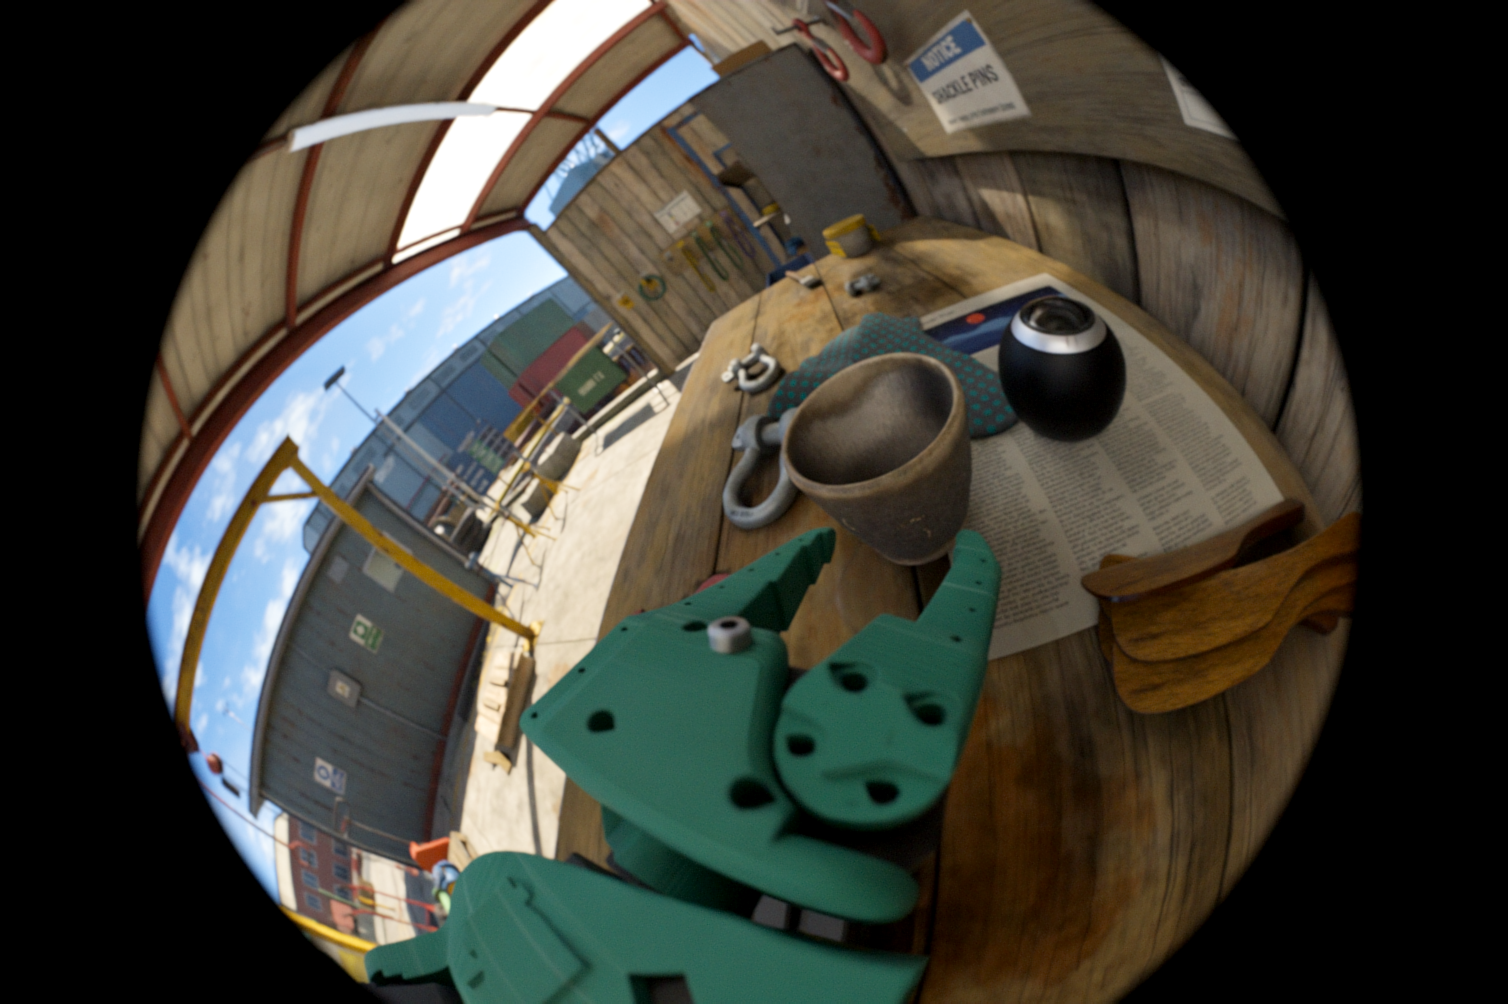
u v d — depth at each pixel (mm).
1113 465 127
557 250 2986
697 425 467
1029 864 60
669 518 366
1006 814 82
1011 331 141
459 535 6347
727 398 463
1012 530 155
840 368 308
